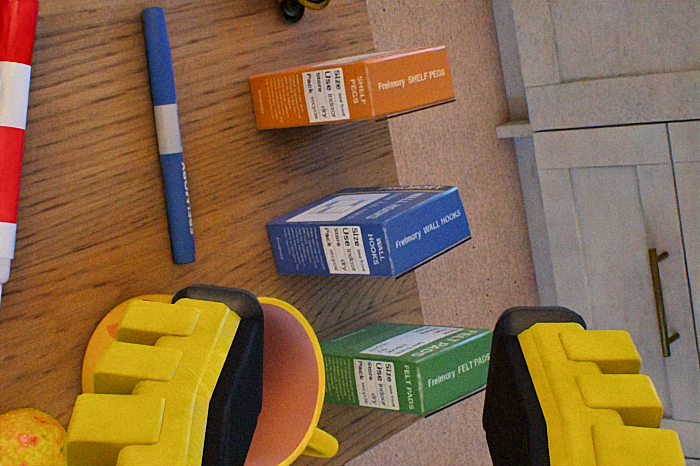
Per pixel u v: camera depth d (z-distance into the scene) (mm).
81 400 162
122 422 159
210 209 730
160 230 704
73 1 663
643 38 1892
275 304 632
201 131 725
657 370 2031
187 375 169
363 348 757
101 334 659
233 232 742
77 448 156
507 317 186
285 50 772
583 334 182
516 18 2029
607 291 2057
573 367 176
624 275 2026
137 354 172
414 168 1989
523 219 2195
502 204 2152
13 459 590
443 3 2040
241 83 747
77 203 665
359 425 819
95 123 673
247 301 186
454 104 2060
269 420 668
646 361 2041
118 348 173
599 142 1983
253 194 753
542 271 2207
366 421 824
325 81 705
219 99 735
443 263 2040
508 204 2164
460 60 2071
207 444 160
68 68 661
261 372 192
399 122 1964
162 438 158
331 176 801
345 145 810
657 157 1920
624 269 2023
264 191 760
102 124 676
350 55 813
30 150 645
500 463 183
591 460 159
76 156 665
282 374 671
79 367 666
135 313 180
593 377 173
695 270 1926
